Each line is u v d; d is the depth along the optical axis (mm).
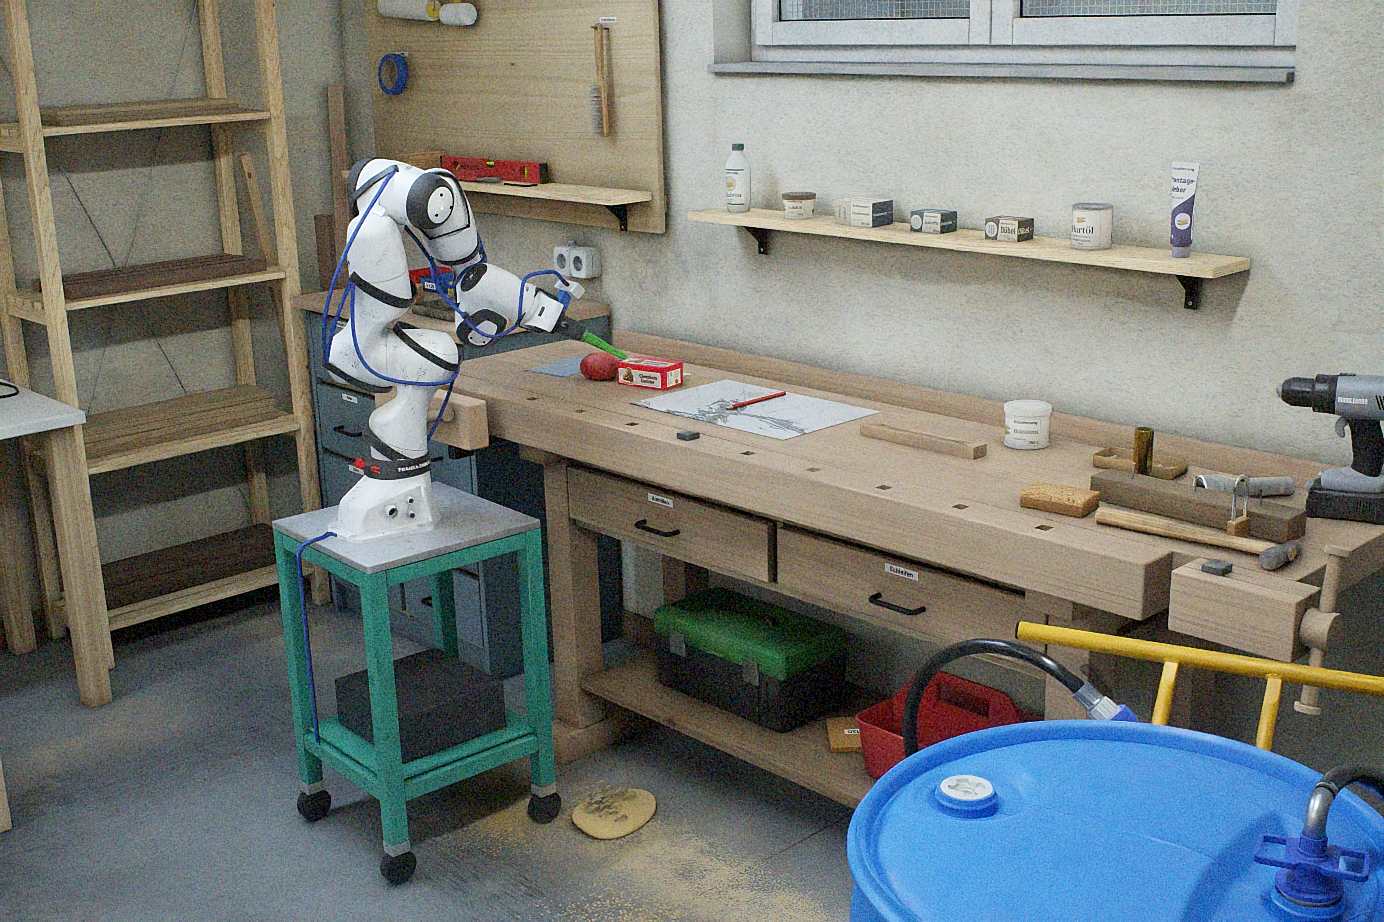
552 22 3945
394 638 4351
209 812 3417
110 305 4392
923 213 3142
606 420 3144
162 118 4065
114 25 4253
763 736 3267
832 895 3035
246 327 4634
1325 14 2579
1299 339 2732
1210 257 2767
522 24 4033
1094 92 2923
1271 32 2752
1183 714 2816
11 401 3889
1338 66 2582
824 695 3337
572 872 3143
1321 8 2582
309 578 4635
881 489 2650
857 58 3467
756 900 3026
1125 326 2981
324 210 4798
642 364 3402
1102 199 2959
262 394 4480
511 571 4008
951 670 3483
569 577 3510
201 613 4572
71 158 4241
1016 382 3192
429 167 4355
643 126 3781
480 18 4154
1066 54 3085
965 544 2504
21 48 3741
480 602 3988
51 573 4362
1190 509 2434
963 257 3223
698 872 3128
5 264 4122
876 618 2876
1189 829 1434
